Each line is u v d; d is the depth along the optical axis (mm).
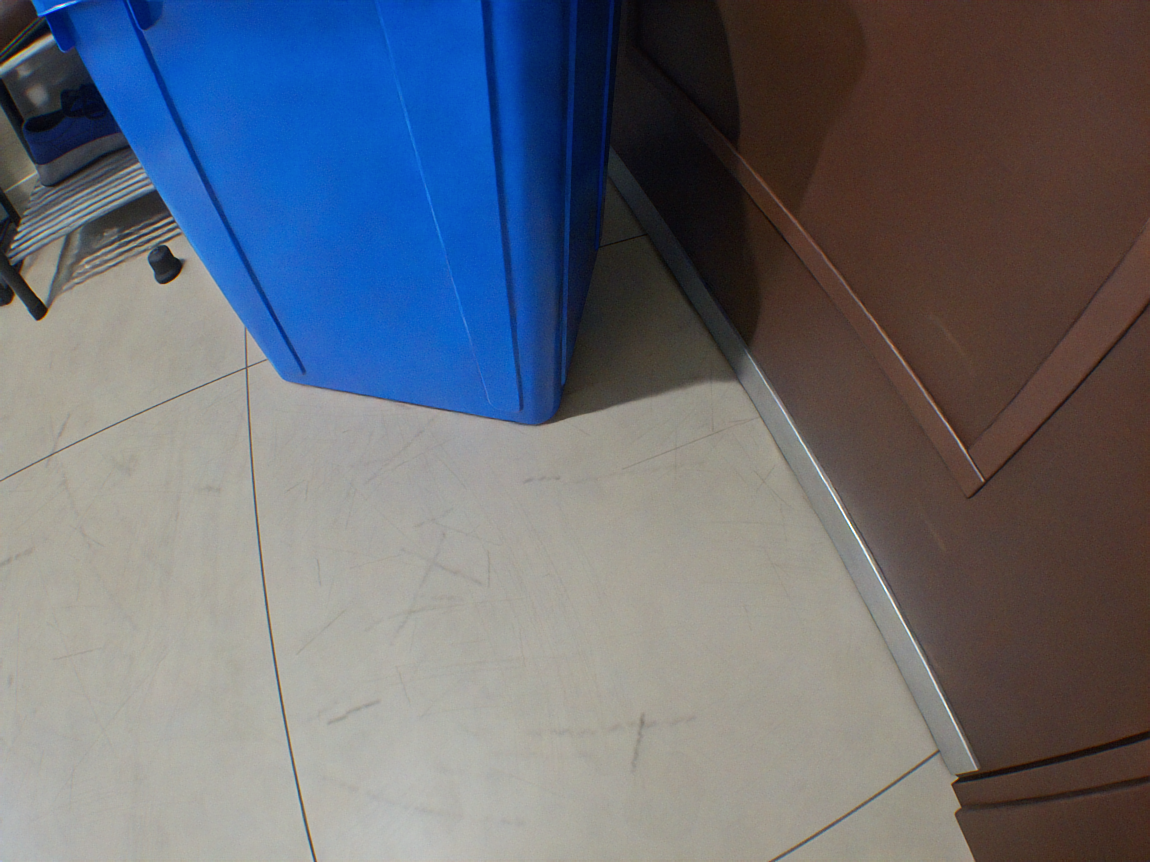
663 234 646
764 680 456
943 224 292
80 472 538
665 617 482
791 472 548
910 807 402
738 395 590
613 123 685
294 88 293
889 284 351
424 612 481
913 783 411
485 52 262
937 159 279
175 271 677
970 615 356
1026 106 215
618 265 677
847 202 362
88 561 489
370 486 537
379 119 307
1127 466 219
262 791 404
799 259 435
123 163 673
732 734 436
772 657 465
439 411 577
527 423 563
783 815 405
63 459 546
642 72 561
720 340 597
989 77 228
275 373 601
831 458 476
